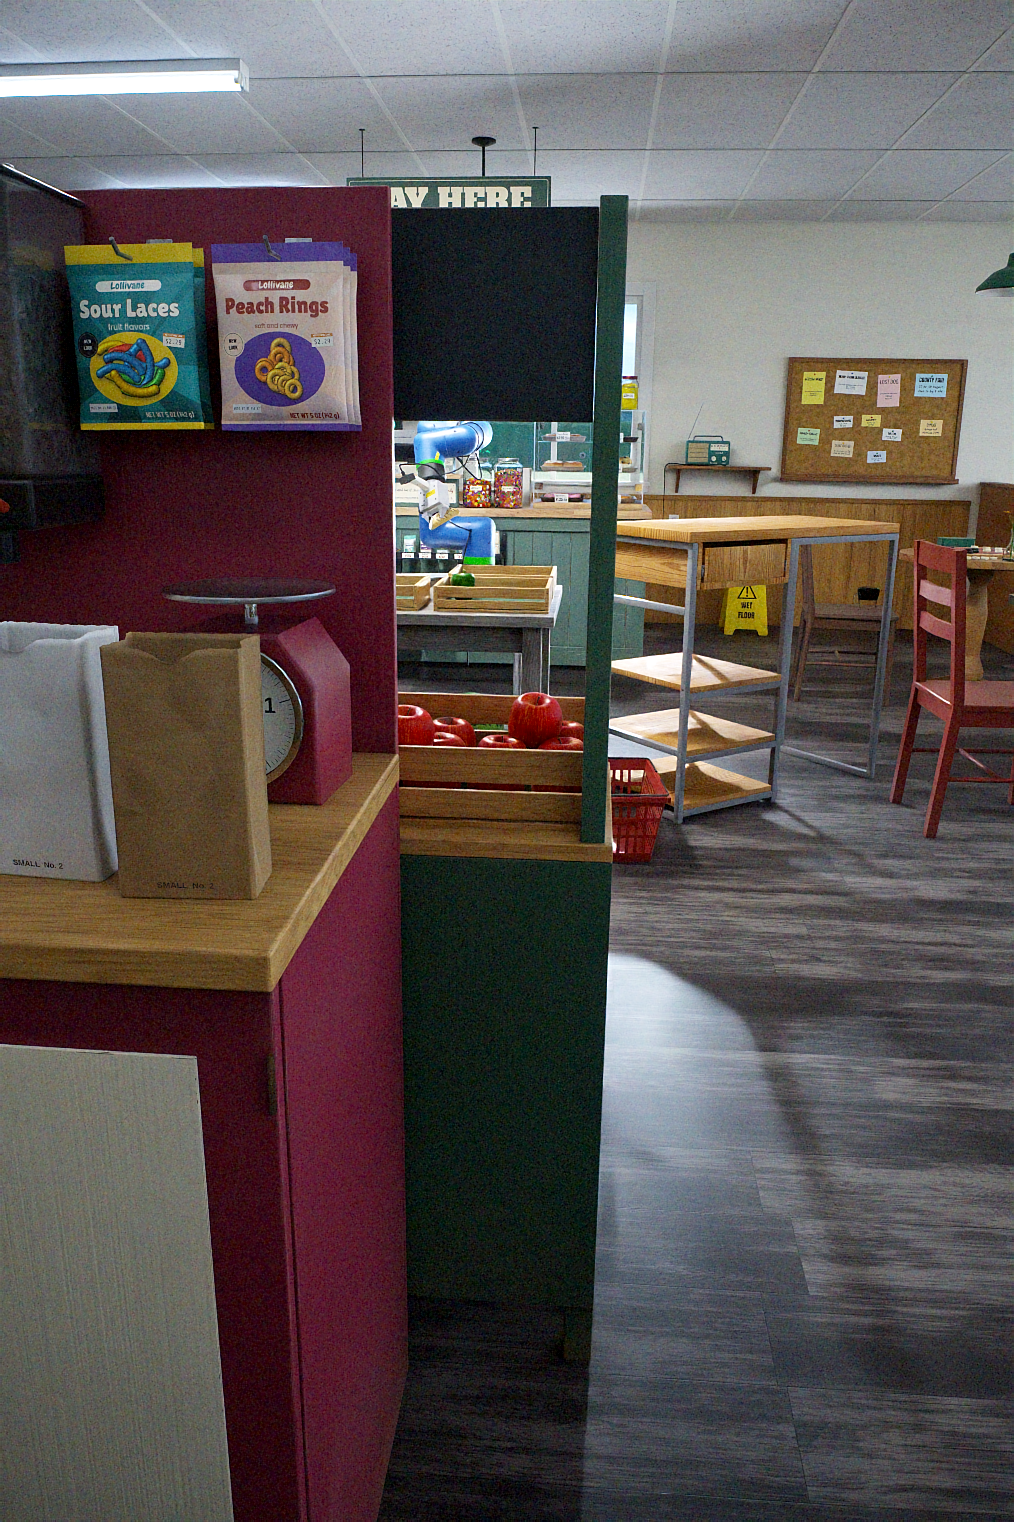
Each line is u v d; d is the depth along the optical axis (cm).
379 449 119.6
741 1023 249.3
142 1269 88.2
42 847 89.9
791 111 493.5
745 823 382.1
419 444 395.5
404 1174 145.4
